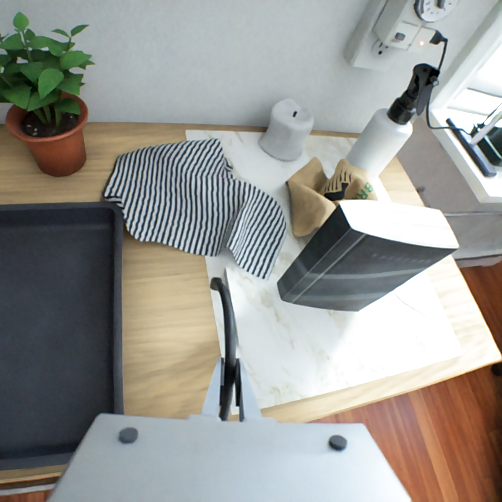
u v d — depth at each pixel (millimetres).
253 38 424
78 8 338
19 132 334
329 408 343
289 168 517
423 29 374
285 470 85
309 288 348
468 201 1031
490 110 643
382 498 77
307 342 375
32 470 252
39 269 339
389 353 393
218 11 382
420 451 1109
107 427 95
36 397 279
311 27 424
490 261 1584
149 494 73
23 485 309
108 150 450
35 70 289
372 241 253
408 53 487
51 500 67
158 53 415
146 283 365
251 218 422
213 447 92
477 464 1126
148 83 452
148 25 378
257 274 403
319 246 292
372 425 1121
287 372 352
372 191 438
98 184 417
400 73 522
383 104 581
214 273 391
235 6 380
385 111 456
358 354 382
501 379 1348
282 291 388
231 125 539
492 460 1147
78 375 298
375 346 393
